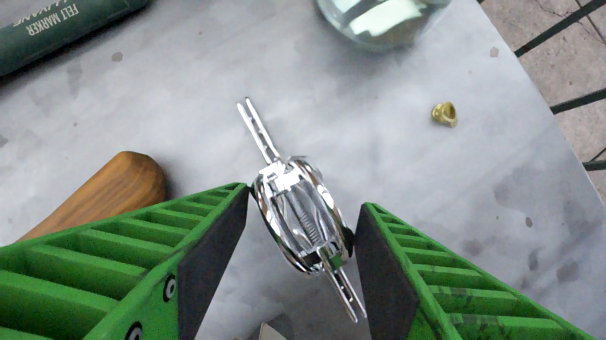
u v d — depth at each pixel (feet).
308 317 0.436
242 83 0.459
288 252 0.251
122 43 0.457
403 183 0.457
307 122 0.458
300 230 0.410
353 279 0.443
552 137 0.473
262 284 0.437
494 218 0.458
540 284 0.453
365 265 0.276
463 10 0.484
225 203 0.258
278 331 0.433
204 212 0.242
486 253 0.453
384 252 0.227
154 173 0.385
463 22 0.482
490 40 0.482
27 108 0.442
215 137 0.451
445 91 0.471
